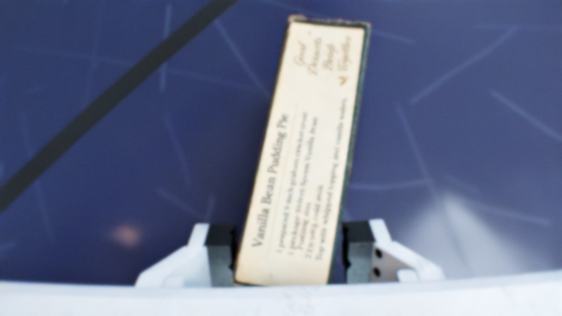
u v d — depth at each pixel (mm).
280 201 141
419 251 220
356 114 150
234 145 243
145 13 275
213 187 235
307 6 272
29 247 227
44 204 235
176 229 228
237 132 245
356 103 151
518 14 266
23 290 102
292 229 137
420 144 239
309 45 162
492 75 252
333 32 163
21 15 280
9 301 98
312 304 97
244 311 96
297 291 103
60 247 227
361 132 242
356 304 97
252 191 143
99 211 233
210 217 230
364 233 142
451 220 225
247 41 265
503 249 218
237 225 228
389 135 241
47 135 249
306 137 148
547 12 266
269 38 265
